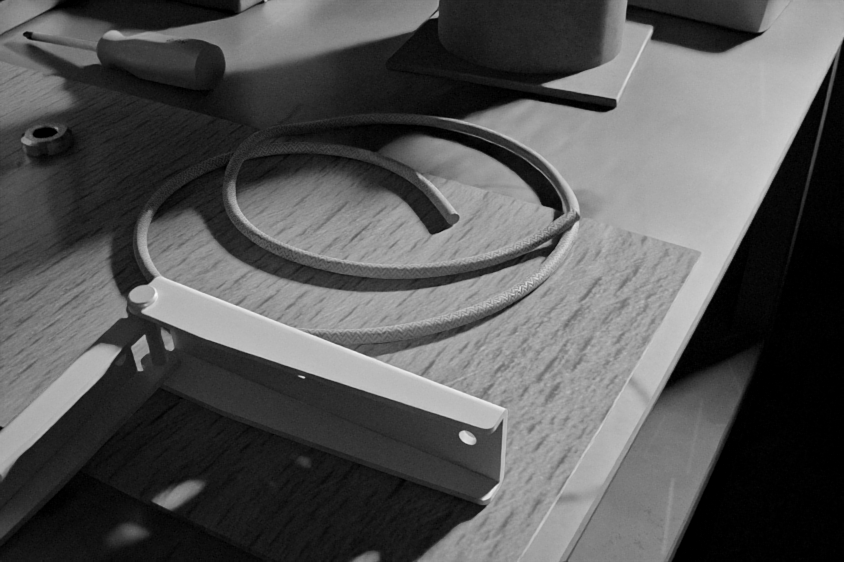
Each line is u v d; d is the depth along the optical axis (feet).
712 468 2.997
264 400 1.234
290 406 1.226
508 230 1.574
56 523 1.110
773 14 2.265
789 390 5.639
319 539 1.087
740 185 1.719
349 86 2.005
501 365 1.320
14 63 2.108
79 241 1.540
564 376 1.304
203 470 1.165
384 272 1.456
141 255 1.475
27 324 1.376
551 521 1.126
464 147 1.809
